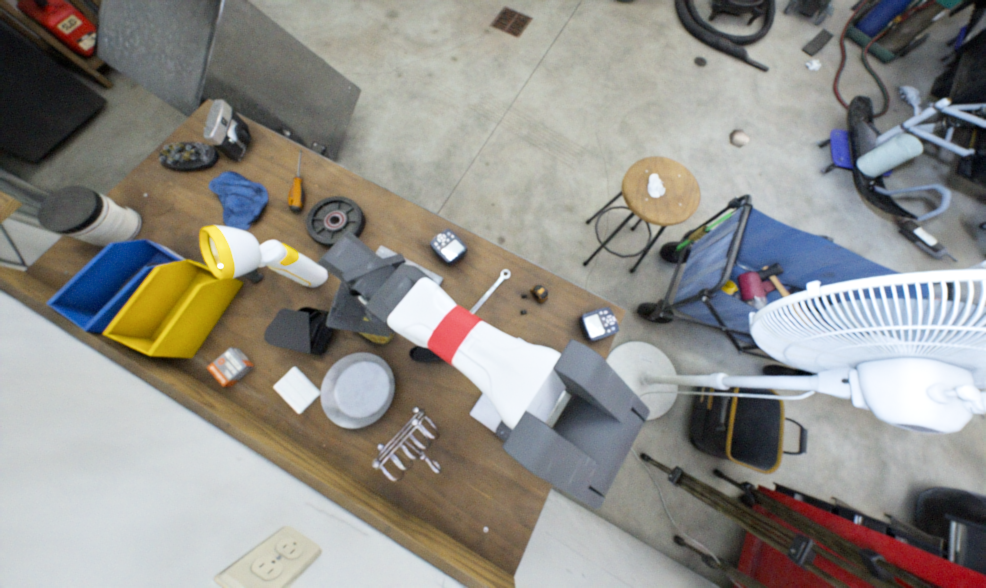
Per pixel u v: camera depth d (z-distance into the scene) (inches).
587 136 76.40
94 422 16.15
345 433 23.46
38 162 68.56
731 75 84.14
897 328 18.78
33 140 65.11
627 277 66.12
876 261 69.53
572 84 81.04
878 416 21.37
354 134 73.92
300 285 26.60
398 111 76.36
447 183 71.04
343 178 29.77
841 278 50.58
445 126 75.61
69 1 73.51
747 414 56.64
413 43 83.02
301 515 17.59
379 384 24.15
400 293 12.45
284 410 23.75
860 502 55.47
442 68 80.90
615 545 42.87
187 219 27.94
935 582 29.80
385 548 18.62
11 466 12.07
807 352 24.53
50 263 26.31
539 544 30.40
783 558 43.12
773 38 88.93
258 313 25.78
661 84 82.23
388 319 11.72
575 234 68.57
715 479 55.63
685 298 51.06
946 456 58.26
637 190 46.45
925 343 18.89
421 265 27.54
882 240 71.15
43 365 18.11
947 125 62.53
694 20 87.74
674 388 58.90
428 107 77.07
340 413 23.18
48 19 64.55
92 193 24.54
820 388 26.14
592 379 7.76
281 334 22.35
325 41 82.02
